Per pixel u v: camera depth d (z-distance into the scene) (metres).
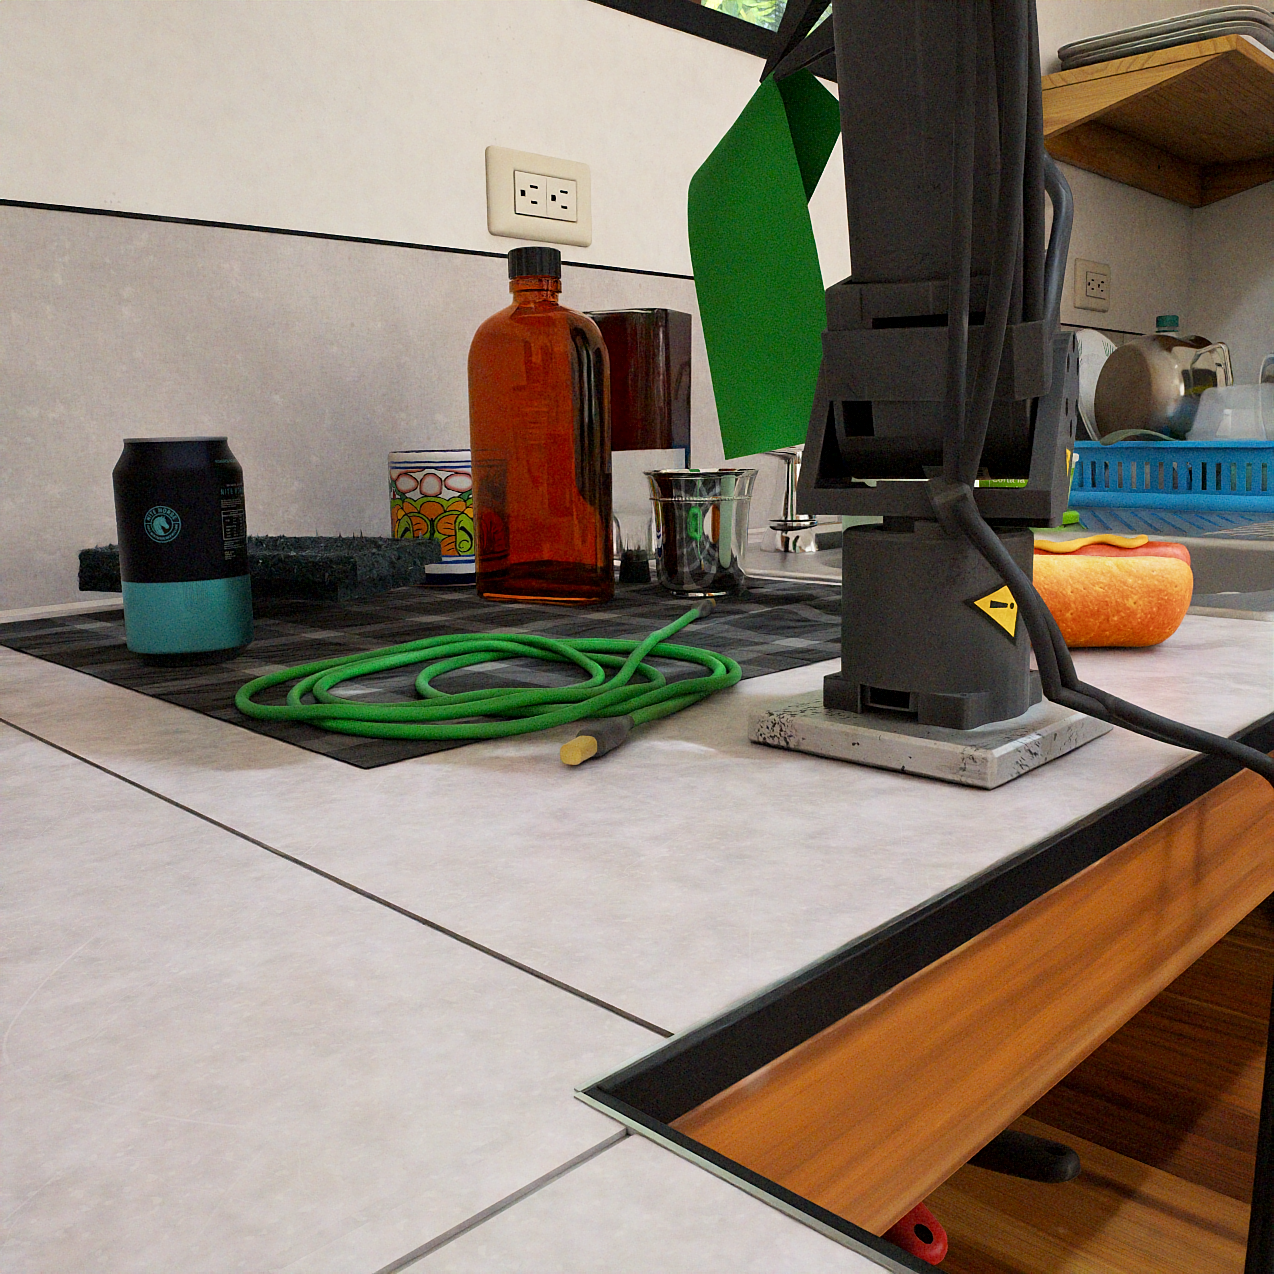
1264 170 1.917
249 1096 0.186
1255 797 0.407
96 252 0.747
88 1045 0.202
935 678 0.364
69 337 0.741
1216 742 0.341
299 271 0.848
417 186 0.924
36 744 0.410
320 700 0.455
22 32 0.711
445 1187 0.162
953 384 0.341
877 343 0.366
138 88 0.765
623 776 0.360
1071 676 0.354
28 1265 0.147
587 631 0.621
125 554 0.535
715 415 1.182
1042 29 1.594
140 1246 0.150
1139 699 0.448
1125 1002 0.340
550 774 0.364
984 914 0.270
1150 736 0.362
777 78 0.600
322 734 0.415
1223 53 1.373
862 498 0.377
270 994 0.221
